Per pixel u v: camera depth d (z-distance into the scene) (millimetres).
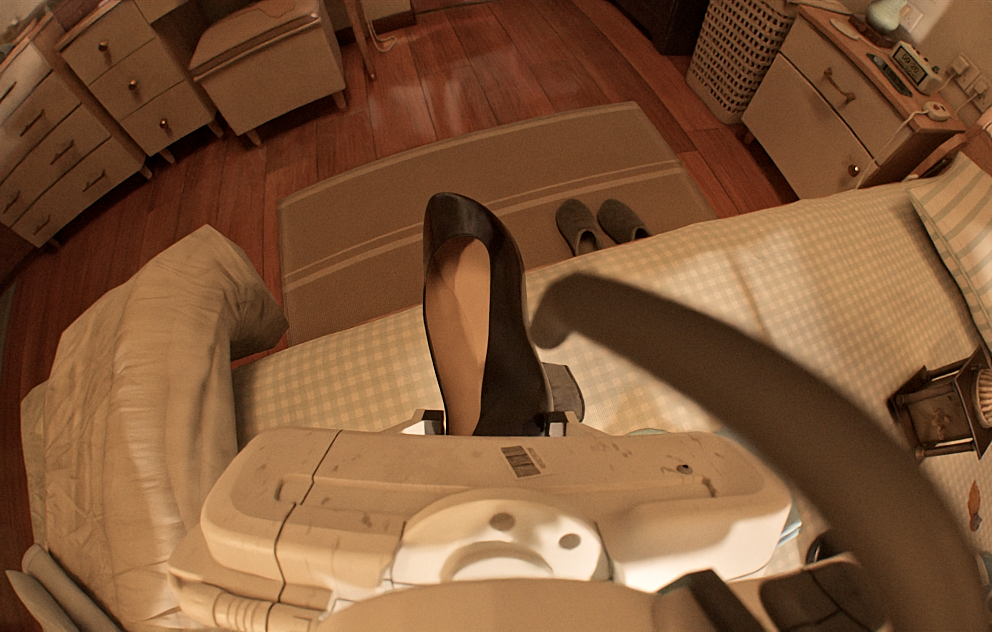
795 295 406
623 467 133
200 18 853
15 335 832
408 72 1250
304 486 108
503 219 1028
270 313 408
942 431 291
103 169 853
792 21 762
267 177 1078
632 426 353
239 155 1115
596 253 435
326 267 967
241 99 890
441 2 1455
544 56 1298
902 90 566
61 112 558
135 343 219
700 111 1235
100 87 613
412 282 960
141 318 227
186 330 259
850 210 461
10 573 94
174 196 1059
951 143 542
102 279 941
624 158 1119
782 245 427
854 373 379
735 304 398
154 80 737
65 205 831
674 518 89
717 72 1100
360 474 117
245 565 78
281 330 450
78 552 170
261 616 66
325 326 915
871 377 377
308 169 1087
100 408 207
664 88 1267
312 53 886
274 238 1002
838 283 415
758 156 1180
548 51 1312
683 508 93
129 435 199
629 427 353
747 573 96
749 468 122
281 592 76
